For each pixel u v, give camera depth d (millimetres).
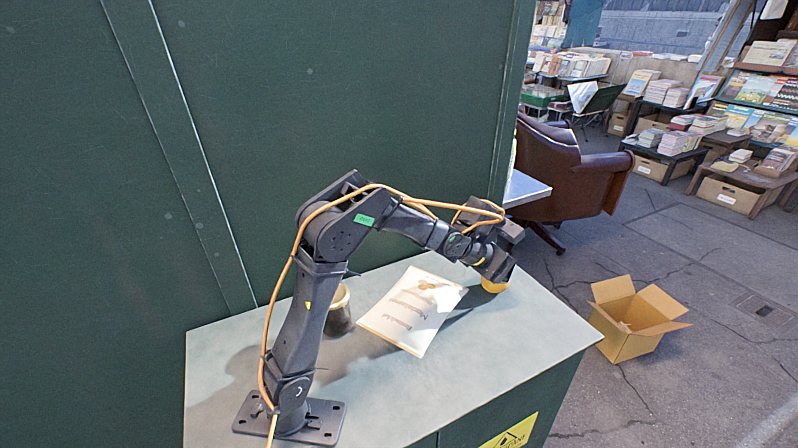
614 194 2180
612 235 2666
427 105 788
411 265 967
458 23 726
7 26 454
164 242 678
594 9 5129
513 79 852
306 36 613
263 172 697
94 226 611
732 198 2922
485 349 731
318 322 508
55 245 598
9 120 498
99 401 785
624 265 2369
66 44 486
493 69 820
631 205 3039
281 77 627
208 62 568
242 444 583
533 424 891
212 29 550
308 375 550
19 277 598
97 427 817
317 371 696
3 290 597
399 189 870
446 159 890
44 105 506
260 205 728
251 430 591
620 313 1903
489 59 802
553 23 5659
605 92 4136
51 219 578
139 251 665
